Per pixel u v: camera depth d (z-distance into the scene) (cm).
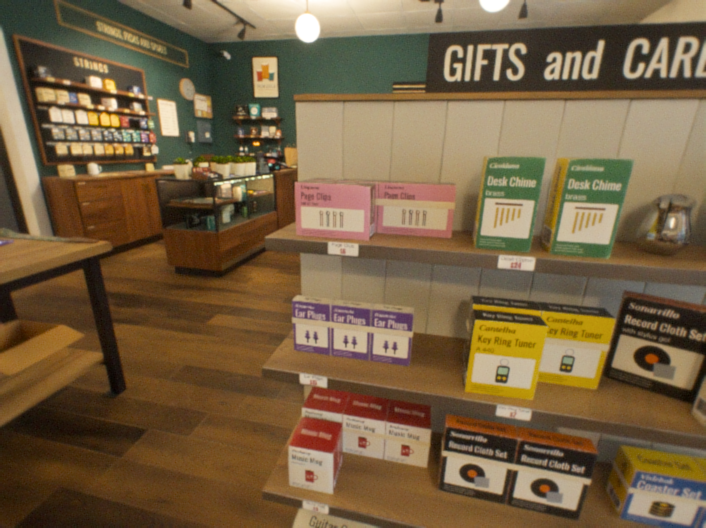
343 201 69.8
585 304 81.2
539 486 76.5
